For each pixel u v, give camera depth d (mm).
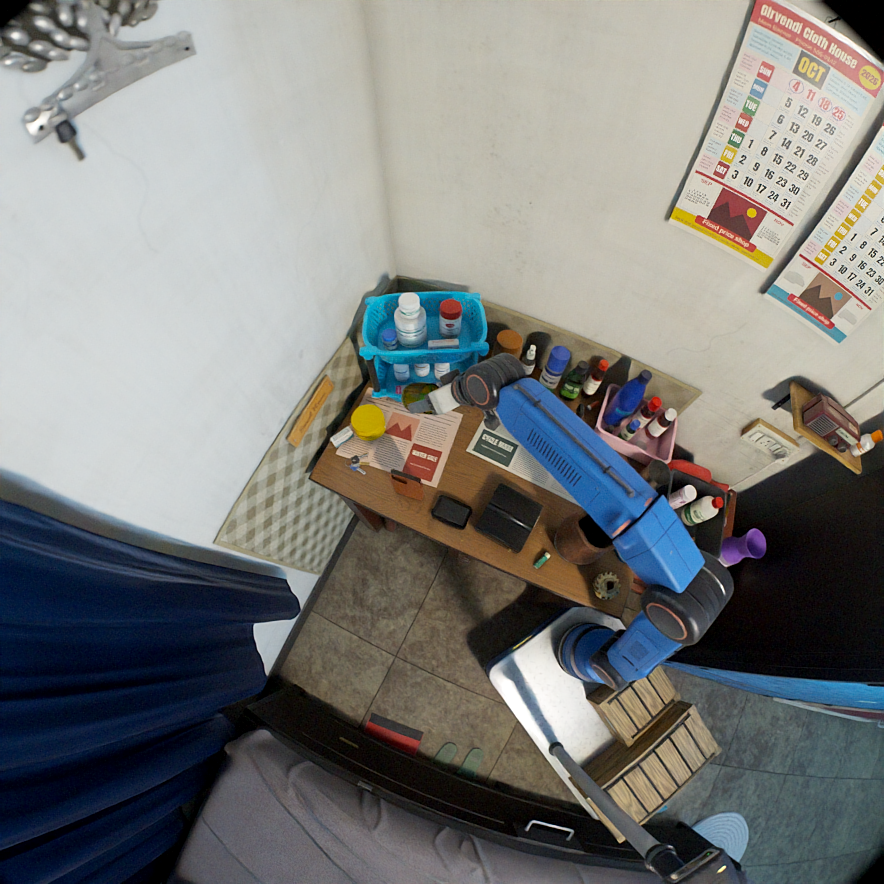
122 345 381
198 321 491
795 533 729
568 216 645
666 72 303
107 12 107
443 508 915
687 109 339
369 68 480
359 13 363
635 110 388
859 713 733
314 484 1115
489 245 809
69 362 314
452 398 718
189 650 666
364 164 652
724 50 219
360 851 612
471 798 969
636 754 873
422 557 1609
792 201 344
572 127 471
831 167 249
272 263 580
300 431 897
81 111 169
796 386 621
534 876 582
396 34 403
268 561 1008
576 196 595
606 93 386
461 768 1207
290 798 678
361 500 952
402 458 994
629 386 862
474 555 887
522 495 898
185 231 389
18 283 213
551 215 662
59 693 298
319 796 707
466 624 1486
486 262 861
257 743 798
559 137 500
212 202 402
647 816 756
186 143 310
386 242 903
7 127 113
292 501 1020
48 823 203
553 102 442
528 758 1231
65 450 346
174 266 403
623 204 559
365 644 1463
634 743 938
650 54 290
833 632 467
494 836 759
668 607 431
